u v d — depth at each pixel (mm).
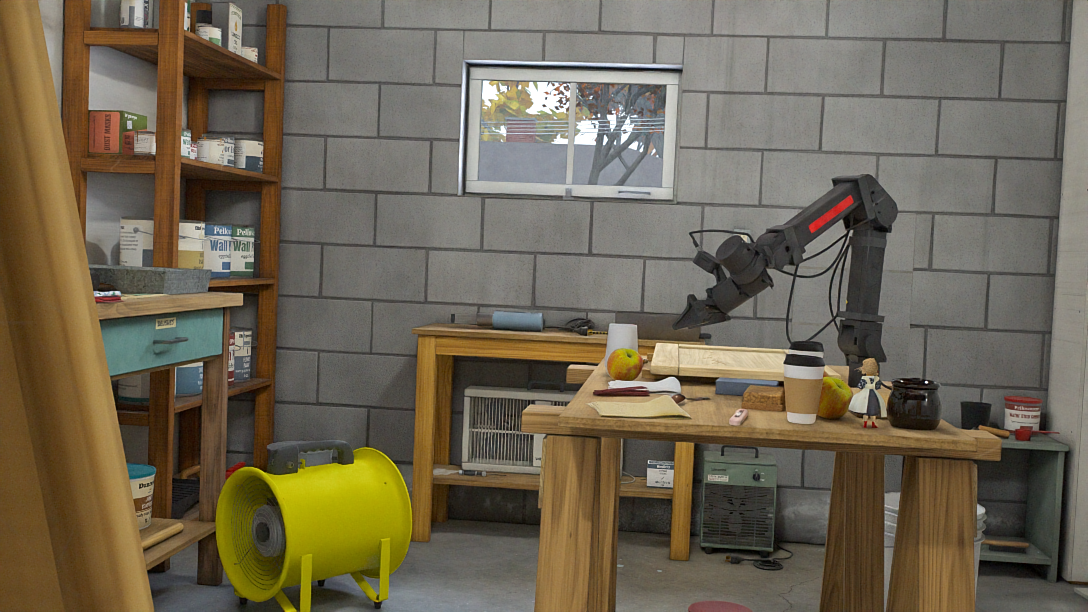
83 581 128
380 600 3044
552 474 1859
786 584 3473
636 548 3828
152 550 2879
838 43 3902
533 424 1883
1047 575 3650
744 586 3432
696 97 3963
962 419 3804
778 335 3969
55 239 133
